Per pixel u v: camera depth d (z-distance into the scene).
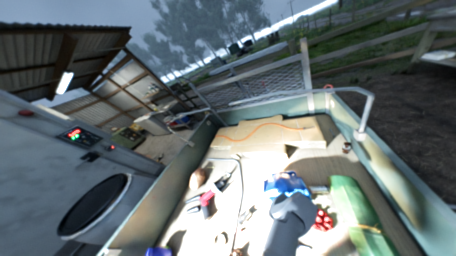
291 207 0.334
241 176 0.923
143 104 3.344
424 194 0.347
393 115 1.338
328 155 0.799
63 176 1.223
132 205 0.788
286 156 0.845
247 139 1.105
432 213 0.334
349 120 0.698
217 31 33.353
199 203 0.876
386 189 0.518
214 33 37.083
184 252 0.671
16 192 1.013
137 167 1.843
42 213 1.087
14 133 1.062
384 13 1.475
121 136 3.365
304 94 1.005
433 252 0.365
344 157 0.751
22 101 1.175
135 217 0.708
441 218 0.312
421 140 1.054
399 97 1.499
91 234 0.672
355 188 0.542
